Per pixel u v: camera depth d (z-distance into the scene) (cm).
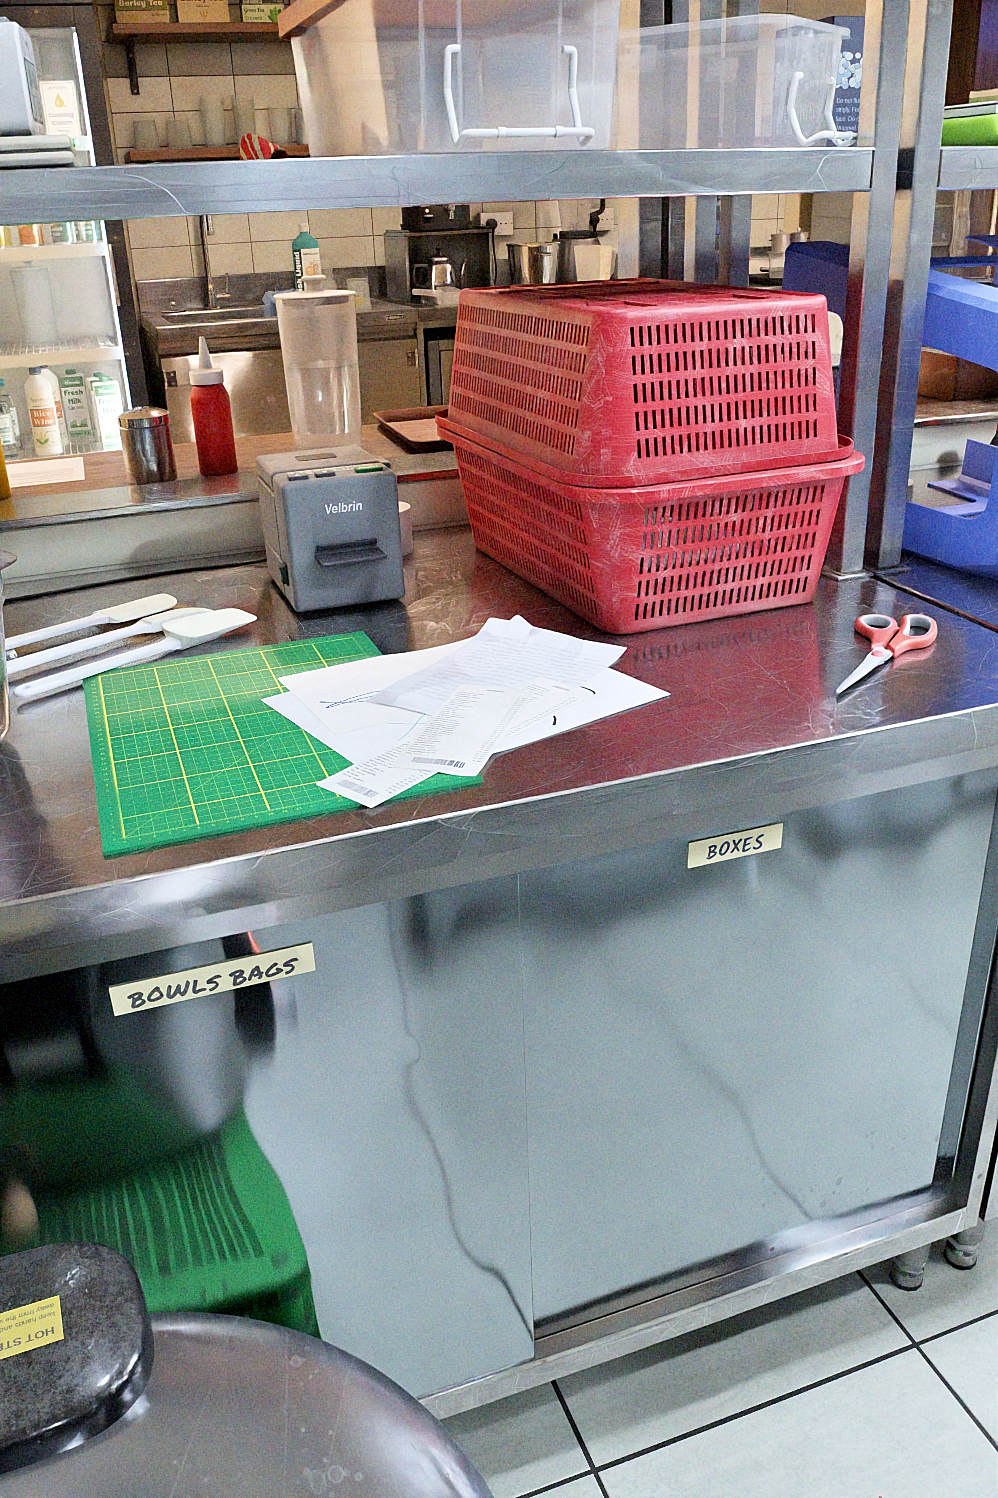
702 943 102.7
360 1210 98.4
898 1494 116.3
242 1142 91.5
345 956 88.1
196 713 99.9
